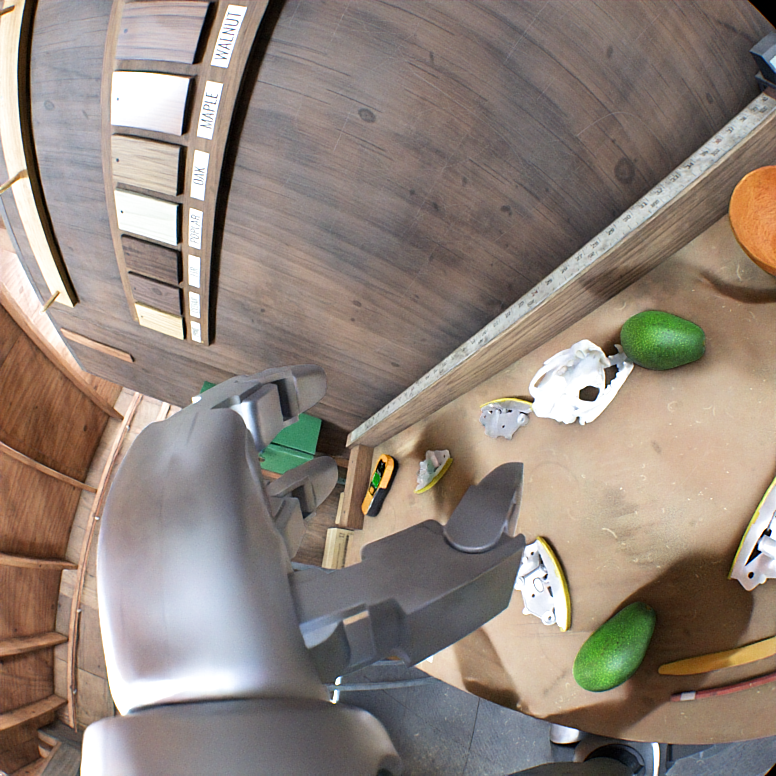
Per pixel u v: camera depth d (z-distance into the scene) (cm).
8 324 93.2
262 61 18.7
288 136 26.7
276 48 17.5
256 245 40.8
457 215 33.6
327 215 35.9
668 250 22.6
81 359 80.1
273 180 31.7
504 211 31.7
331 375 69.9
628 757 11.0
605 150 21.4
